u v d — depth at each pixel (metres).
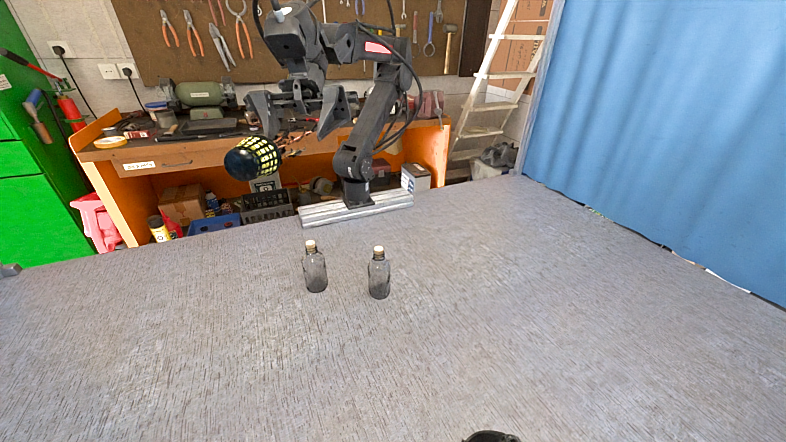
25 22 1.397
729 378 0.421
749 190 0.542
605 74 0.719
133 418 0.364
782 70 0.480
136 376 0.407
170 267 0.592
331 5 1.809
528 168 1.001
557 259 0.635
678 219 0.651
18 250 1.445
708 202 0.592
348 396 0.390
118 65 1.565
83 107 1.617
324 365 0.426
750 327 0.495
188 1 1.554
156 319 0.487
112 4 1.454
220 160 1.461
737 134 0.543
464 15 2.192
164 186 1.943
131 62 1.607
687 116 0.600
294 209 2.021
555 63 0.832
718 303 0.539
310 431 0.356
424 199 0.850
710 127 0.570
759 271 0.548
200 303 0.517
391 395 0.393
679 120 0.613
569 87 0.811
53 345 0.444
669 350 0.456
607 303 0.534
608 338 0.472
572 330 0.484
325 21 1.823
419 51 2.135
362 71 2.064
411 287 0.558
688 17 0.567
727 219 0.576
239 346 0.449
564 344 0.462
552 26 0.786
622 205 0.742
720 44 0.539
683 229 0.645
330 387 0.400
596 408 0.384
